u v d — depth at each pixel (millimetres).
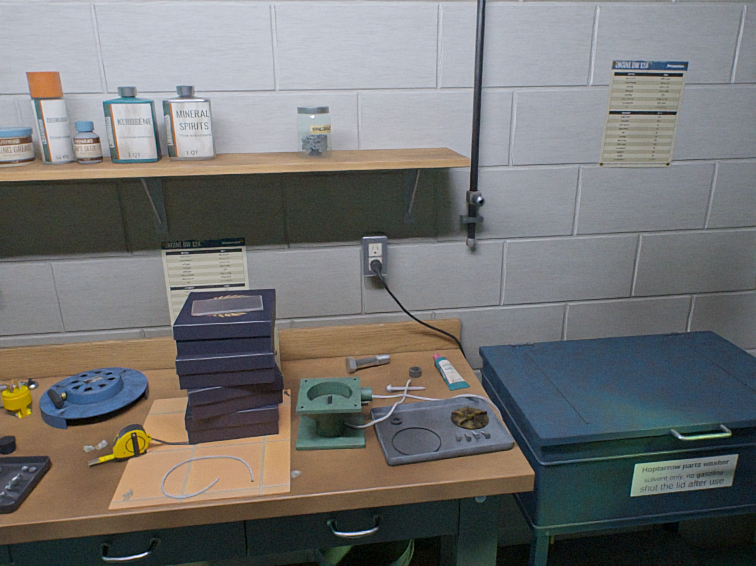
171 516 1114
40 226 1489
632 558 1894
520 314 1752
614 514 1412
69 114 1414
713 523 2133
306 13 1411
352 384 1333
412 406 1414
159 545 1191
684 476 1401
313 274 1626
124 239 1527
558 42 1511
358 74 1472
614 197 1670
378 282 1659
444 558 2018
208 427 1283
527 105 1553
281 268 1608
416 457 1223
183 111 1326
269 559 1922
